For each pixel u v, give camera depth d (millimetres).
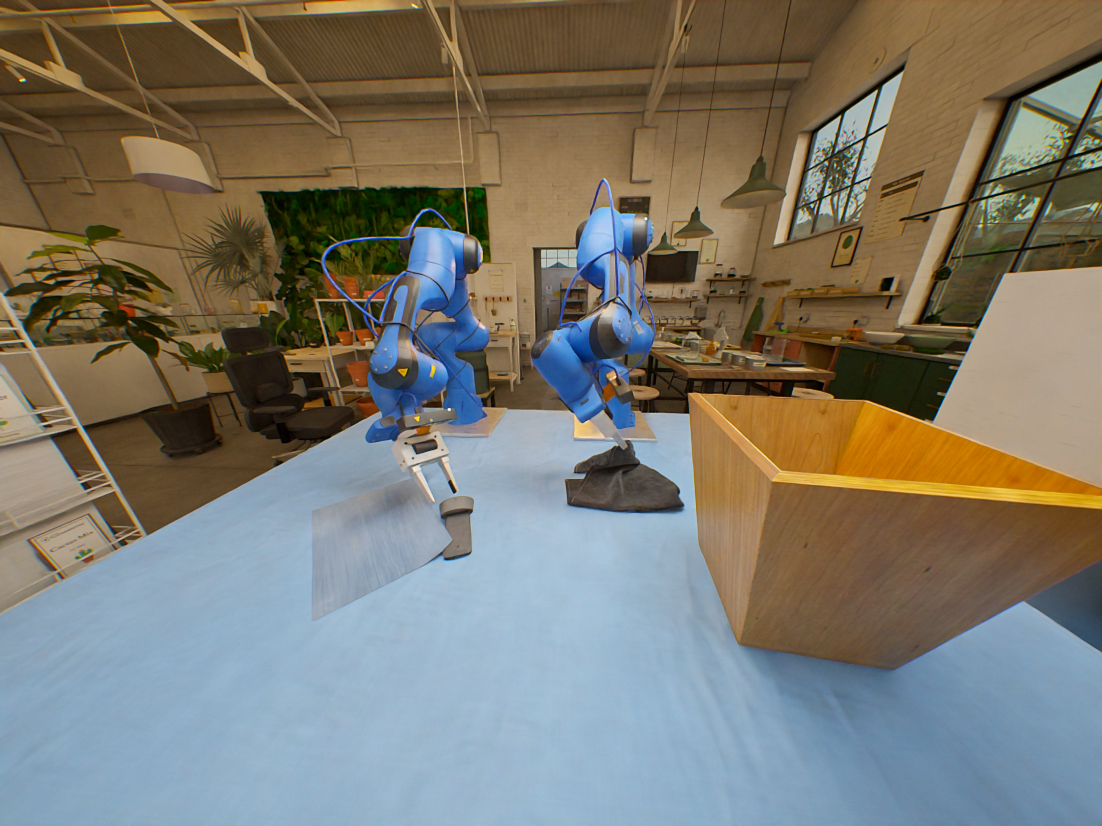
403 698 355
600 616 449
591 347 593
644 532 615
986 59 2501
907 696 357
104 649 406
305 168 5518
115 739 322
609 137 5117
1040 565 267
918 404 2501
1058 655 399
